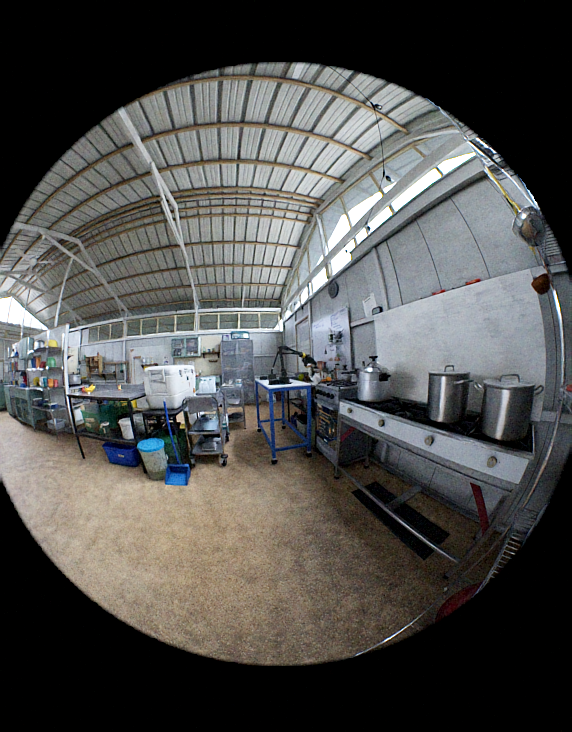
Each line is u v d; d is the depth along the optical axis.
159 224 2.218
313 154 1.059
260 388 5.337
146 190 1.229
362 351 1.976
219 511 1.016
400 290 1.301
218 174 1.421
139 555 0.347
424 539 0.377
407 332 1.240
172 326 6.079
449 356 0.851
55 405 1.121
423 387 1.093
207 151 0.876
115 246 2.168
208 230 2.769
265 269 4.210
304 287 3.552
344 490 1.244
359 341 2.021
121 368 4.159
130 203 1.352
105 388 1.713
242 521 0.934
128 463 1.315
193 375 2.447
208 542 0.676
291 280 4.516
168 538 0.605
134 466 1.340
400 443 0.767
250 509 1.079
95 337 4.228
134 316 4.323
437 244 0.773
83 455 1.041
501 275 0.342
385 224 1.164
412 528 0.499
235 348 5.154
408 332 1.229
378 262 1.460
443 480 0.770
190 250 3.145
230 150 0.948
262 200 2.340
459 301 0.709
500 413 0.269
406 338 1.258
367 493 0.970
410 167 0.743
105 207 1.045
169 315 4.948
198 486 1.308
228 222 2.694
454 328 0.789
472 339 0.652
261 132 0.692
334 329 2.477
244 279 4.469
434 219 0.689
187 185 1.506
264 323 6.935
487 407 0.351
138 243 2.412
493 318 0.469
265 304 5.757
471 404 0.655
